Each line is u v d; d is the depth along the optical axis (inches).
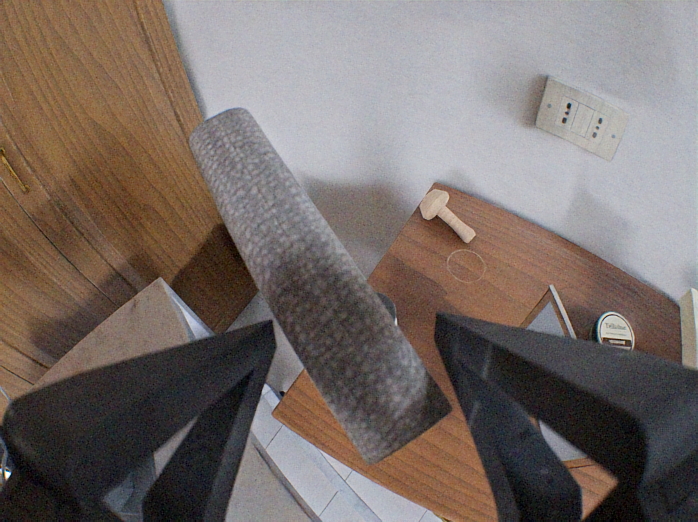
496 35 11.91
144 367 1.98
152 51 20.96
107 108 20.27
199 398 2.14
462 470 11.82
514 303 15.95
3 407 16.98
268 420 44.72
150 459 12.91
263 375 3.47
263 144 4.17
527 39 11.13
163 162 28.48
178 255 35.63
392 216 27.57
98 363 16.37
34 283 19.70
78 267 23.92
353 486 38.73
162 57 22.15
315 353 3.21
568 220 17.42
